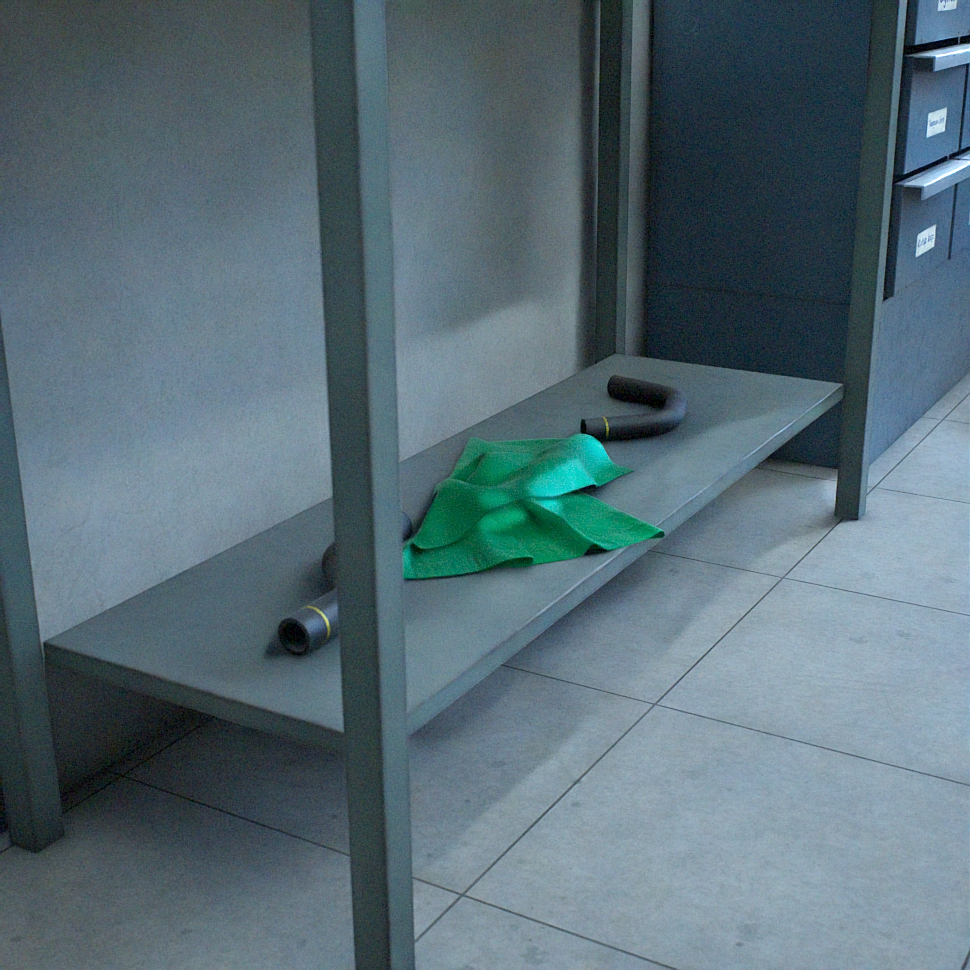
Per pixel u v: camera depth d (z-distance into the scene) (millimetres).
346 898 1437
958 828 1542
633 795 1609
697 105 2557
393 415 1150
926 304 2801
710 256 2627
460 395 2215
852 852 1503
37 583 1534
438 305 2119
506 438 2079
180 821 1569
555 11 2271
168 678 1392
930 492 2506
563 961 1344
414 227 2033
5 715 1471
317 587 1591
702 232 2621
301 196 1807
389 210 1099
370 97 1055
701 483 1893
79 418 1547
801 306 2568
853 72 2404
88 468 1570
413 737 1733
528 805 1592
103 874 1479
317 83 1056
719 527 2362
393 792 1246
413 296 2059
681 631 1999
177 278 1641
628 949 1359
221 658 1431
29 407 1485
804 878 1461
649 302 2716
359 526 1159
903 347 2706
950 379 3079
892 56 2143
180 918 1409
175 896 1443
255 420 1801
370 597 1175
